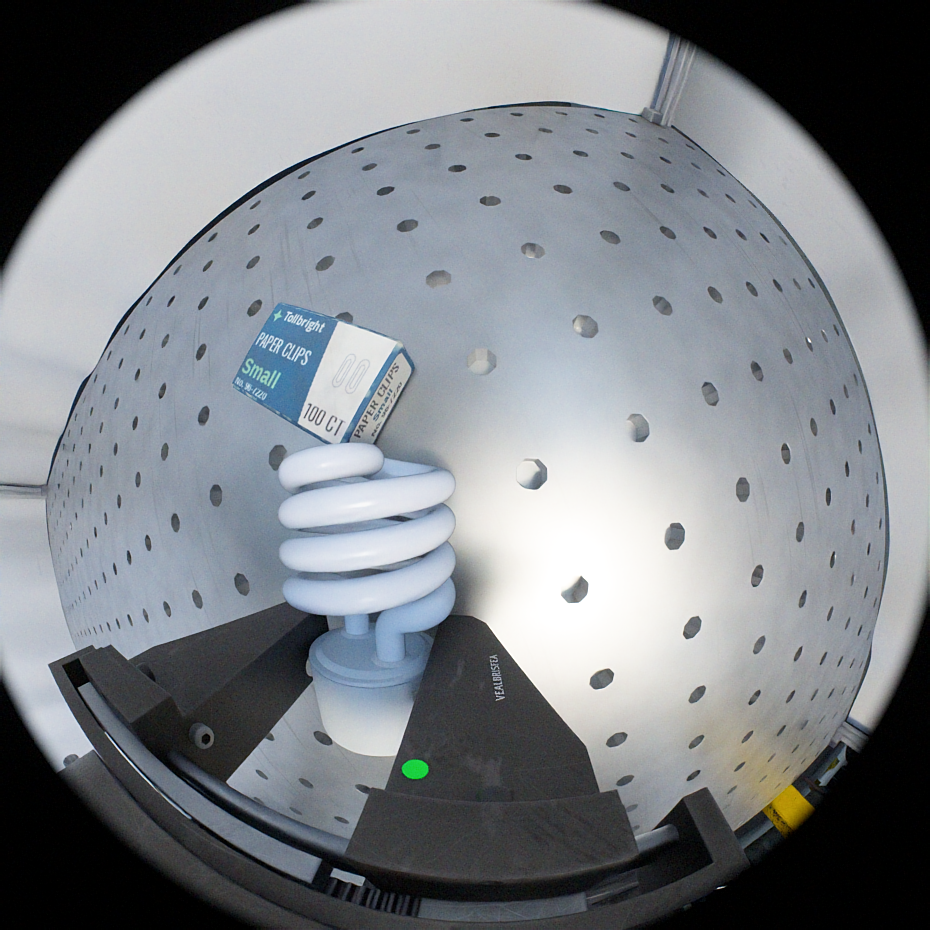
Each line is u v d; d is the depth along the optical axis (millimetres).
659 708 98
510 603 112
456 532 116
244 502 129
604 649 106
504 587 113
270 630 75
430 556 81
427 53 64
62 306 85
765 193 84
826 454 90
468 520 116
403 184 133
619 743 100
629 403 111
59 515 190
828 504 88
